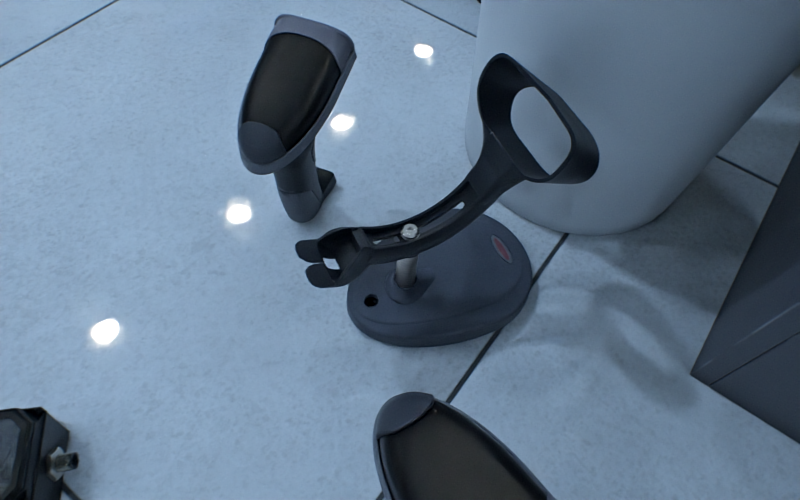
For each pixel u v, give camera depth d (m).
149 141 0.551
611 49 0.333
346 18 0.665
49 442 0.372
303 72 0.381
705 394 0.435
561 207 0.476
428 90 0.604
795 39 0.319
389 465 0.263
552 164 0.438
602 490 0.394
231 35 0.641
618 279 0.487
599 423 0.419
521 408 0.423
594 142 0.335
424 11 0.680
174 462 0.393
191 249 0.487
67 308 0.453
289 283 0.473
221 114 0.574
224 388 0.423
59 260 0.476
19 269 0.470
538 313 0.466
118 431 0.403
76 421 0.406
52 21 0.642
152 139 0.552
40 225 0.494
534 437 0.412
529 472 0.260
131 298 0.460
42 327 0.443
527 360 0.444
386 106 0.589
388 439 0.271
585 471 0.401
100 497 0.380
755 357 0.382
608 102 0.366
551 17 0.344
